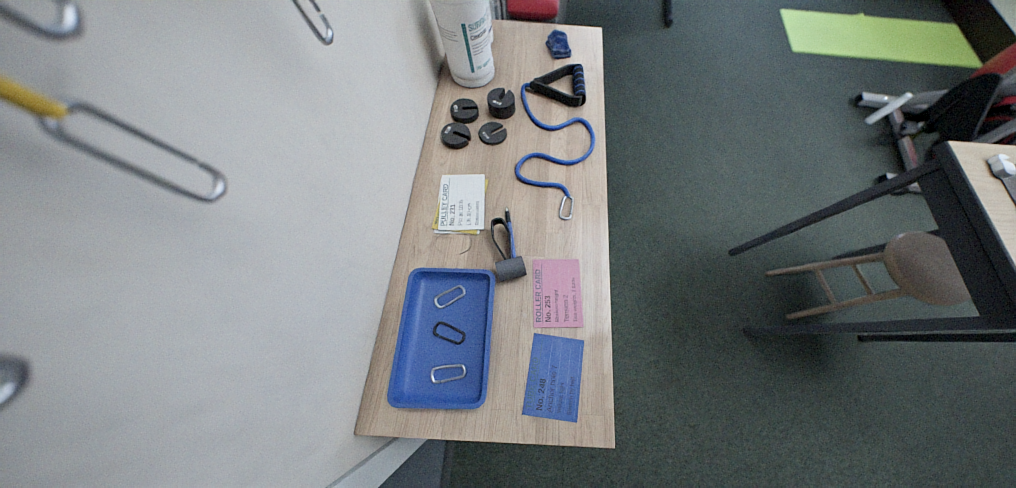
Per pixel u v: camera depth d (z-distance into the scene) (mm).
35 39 125
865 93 1678
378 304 419
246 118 216
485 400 392
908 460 1097
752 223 1427
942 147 647
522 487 1023
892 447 1110
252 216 225
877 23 2008
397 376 375
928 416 1153
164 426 178
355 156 346
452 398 378
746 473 1063
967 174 609
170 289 177
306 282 283
